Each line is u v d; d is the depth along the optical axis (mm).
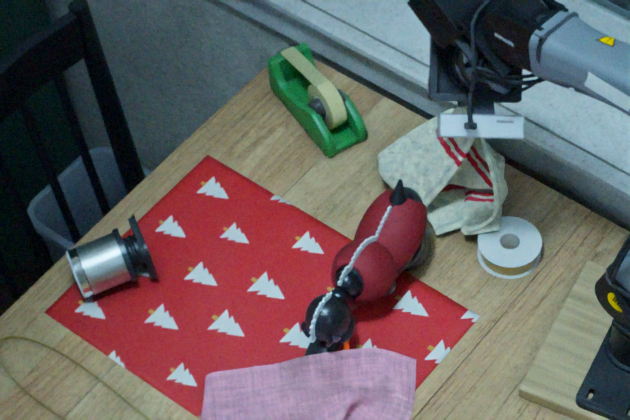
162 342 1815
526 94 1979
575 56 1489
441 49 1710
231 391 1775
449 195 1925
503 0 1593
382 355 1800
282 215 1923
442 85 1715
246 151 1977
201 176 1952
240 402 1772
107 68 2023
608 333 1805
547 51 1503
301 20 2053
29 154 2638
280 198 1937
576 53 1489
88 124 2712
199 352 1809
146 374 1790
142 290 1854
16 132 2574
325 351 1782
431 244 1907
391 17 2047
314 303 1749
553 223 1932
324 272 1878
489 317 1851
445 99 1703
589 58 1482
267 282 1866
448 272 1885
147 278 1864
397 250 1800
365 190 1949
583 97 1980
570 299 1849
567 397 1775
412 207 1806
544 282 1882
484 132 1662
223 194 1938
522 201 1949
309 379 1783
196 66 2350
